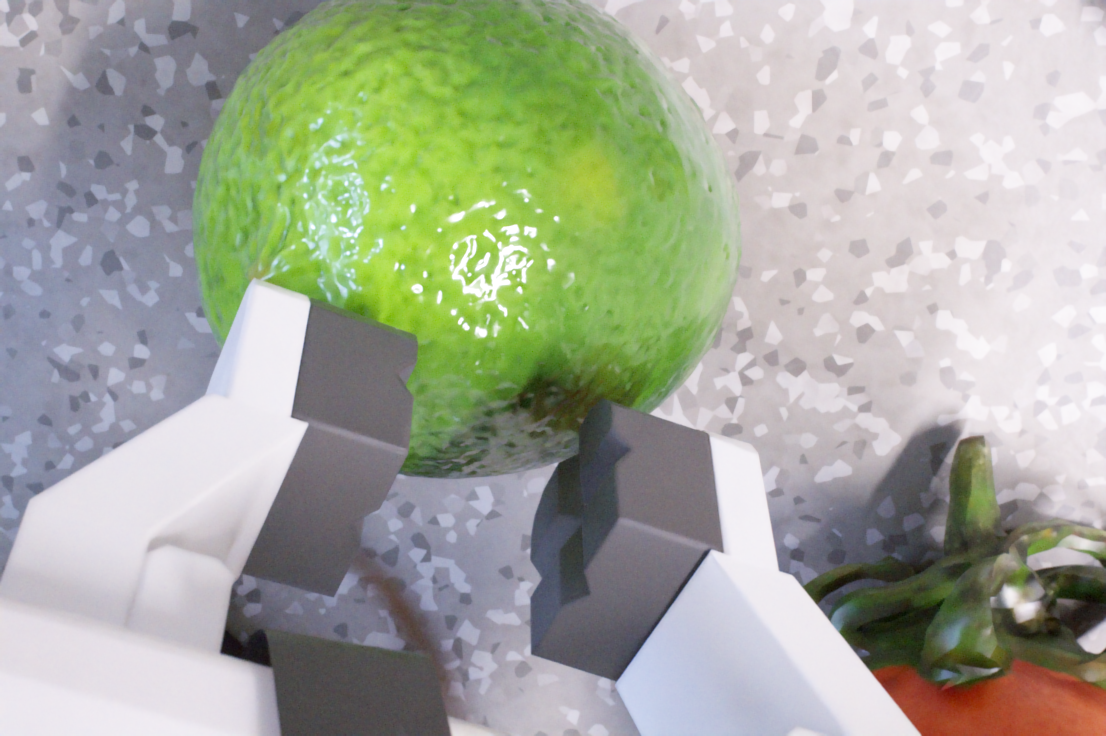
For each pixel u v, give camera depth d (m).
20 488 0.222
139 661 0.087
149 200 0.205
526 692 0.226
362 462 0.123
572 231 0.144
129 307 0.211
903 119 0.192
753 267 0.200
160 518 0.105
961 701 0.180
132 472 0.108
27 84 0.201
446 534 0.218
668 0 0.190
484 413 0.149
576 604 0.133
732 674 0.127
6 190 0.207
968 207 0.195
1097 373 0.201
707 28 0.190
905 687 0.187
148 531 0.104
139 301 0.210
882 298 0.200
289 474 0.124
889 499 0.210
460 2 0.151
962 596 0.182
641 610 0.133
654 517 0.129
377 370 0.128
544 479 0.214
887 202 0.196
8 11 0.198
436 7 0.149
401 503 0.217
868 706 0.120
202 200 0.157
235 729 0.086
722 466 0.137
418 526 0.218
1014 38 0.187
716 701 0.128
